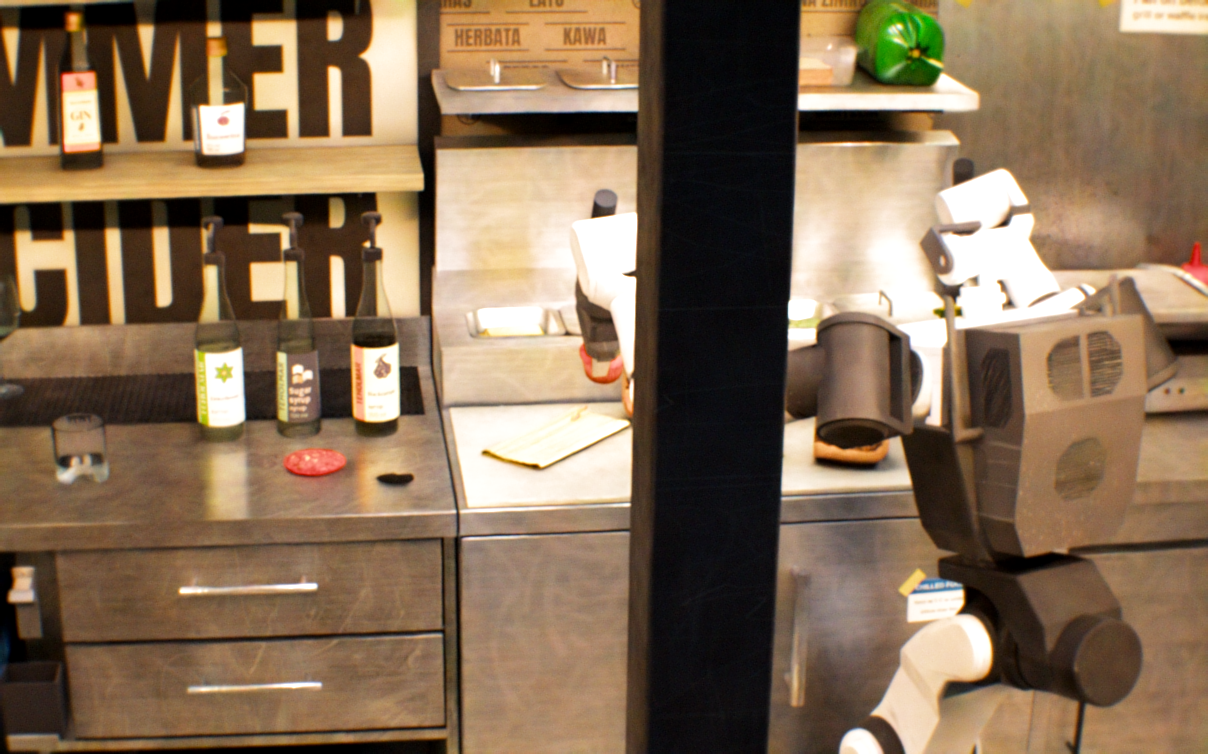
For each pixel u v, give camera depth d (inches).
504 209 133.27
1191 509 119.00
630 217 107.05
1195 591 121.24
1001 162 138.34
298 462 117.38
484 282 135.75
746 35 31.58
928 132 134.25
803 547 115.60
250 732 115.58
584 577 114.32
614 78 125.72
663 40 31.46
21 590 109.99
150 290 133.29
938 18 134.37
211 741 116.29
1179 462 120.40
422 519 111.73
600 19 131.49
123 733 114.50
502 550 113.09
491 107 121.46
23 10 125.98
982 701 105.39
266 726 115.57
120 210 131.22
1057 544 95.17
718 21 31.45
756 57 31.72
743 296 33.01
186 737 116.03
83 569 110.84
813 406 96.27
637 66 132.87
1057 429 92.77
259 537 110.76
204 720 114.91
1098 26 136.03
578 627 115.31
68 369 133.70
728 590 34.74
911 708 107.22
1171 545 120.86
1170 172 140.31
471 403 128.01
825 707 119.34
